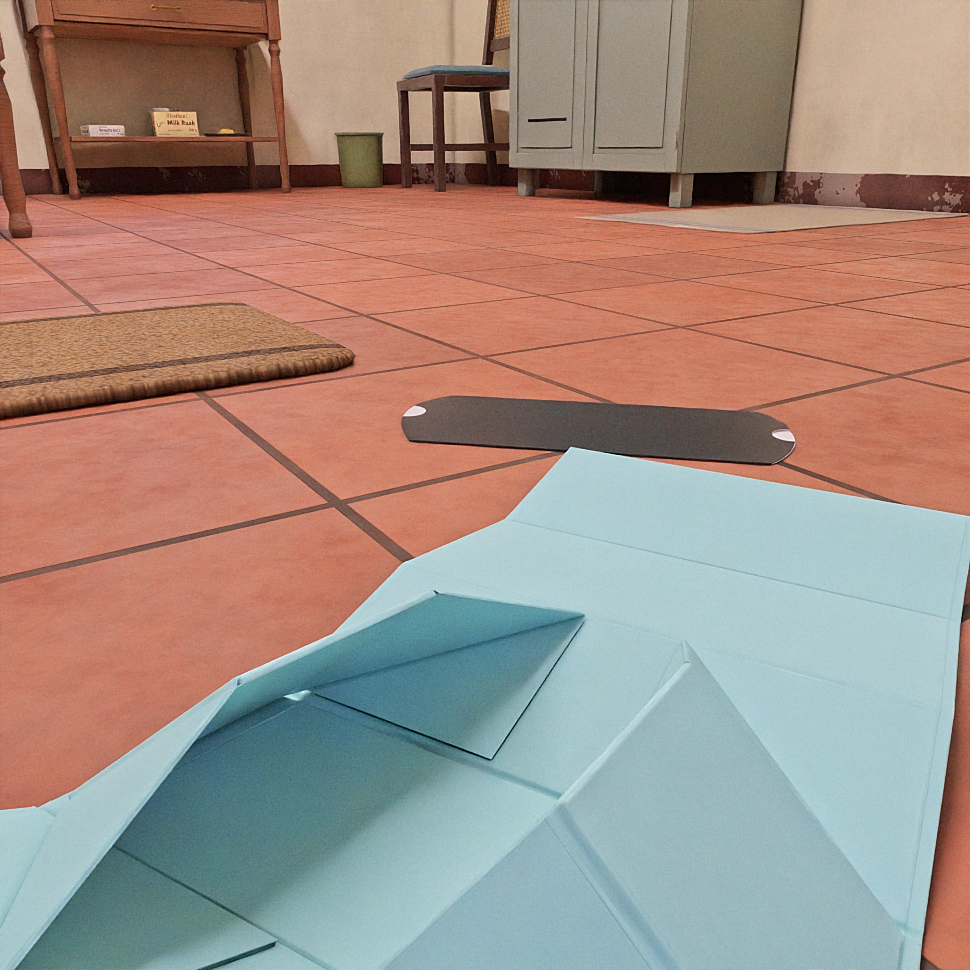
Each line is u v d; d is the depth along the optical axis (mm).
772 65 2655
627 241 1728
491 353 797
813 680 279
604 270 1326
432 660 303
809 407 630
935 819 232
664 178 3296
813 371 730
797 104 2752
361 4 4008
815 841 203
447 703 285
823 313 981
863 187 2620
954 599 350
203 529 432
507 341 846
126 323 857
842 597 355
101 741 278
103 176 3652
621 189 3505
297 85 3965
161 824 221
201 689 305
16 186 1796
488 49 3928
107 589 374
